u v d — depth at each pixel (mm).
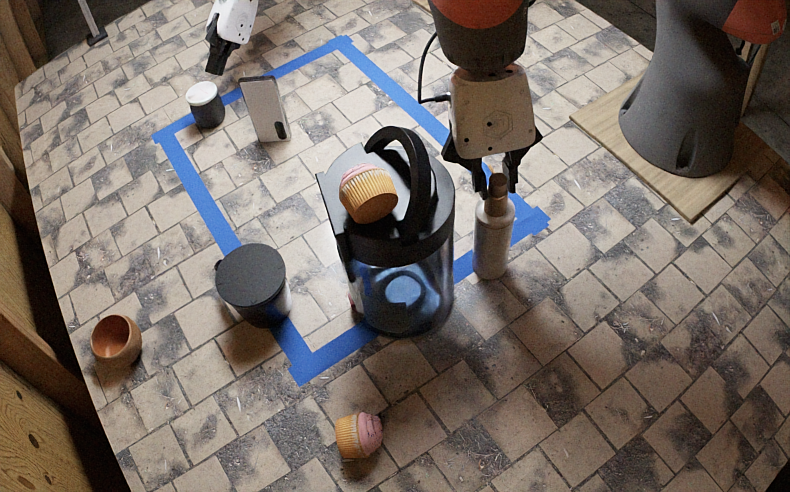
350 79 1194
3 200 1344
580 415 781
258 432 804
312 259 958
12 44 2048
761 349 798
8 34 1991
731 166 987
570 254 925
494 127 690
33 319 1231
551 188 1000
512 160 739
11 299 1141
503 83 658
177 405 834
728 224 930
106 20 2894
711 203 950
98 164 1131
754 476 689
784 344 796
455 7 576
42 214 1072
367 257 688
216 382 851
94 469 1103
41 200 1095
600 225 950
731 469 704
